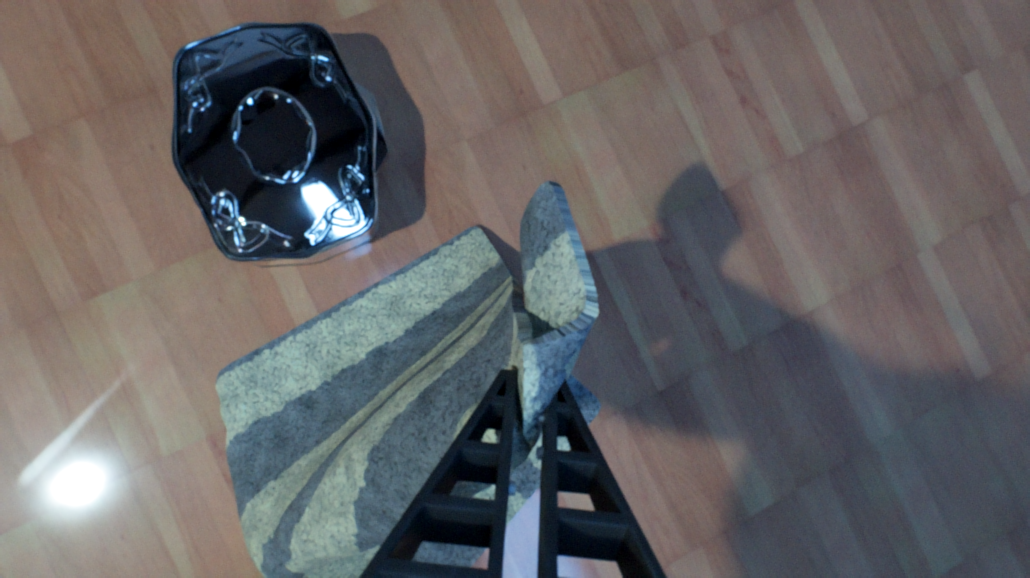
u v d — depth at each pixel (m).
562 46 0.331
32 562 0.274
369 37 0.316
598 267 0.324
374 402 0.264
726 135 0.341
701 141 0.339
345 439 0.240
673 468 0.321
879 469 0.339
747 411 0.330
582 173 0.327
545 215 0.164
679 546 0.318
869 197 0.352
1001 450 0.351
